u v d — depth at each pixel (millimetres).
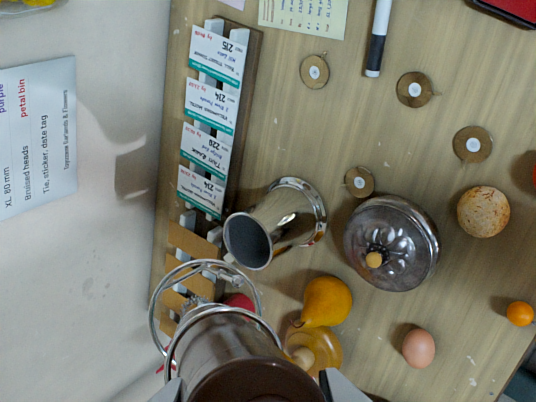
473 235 622
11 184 717
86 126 785
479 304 678
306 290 776
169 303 1005
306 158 756
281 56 722
